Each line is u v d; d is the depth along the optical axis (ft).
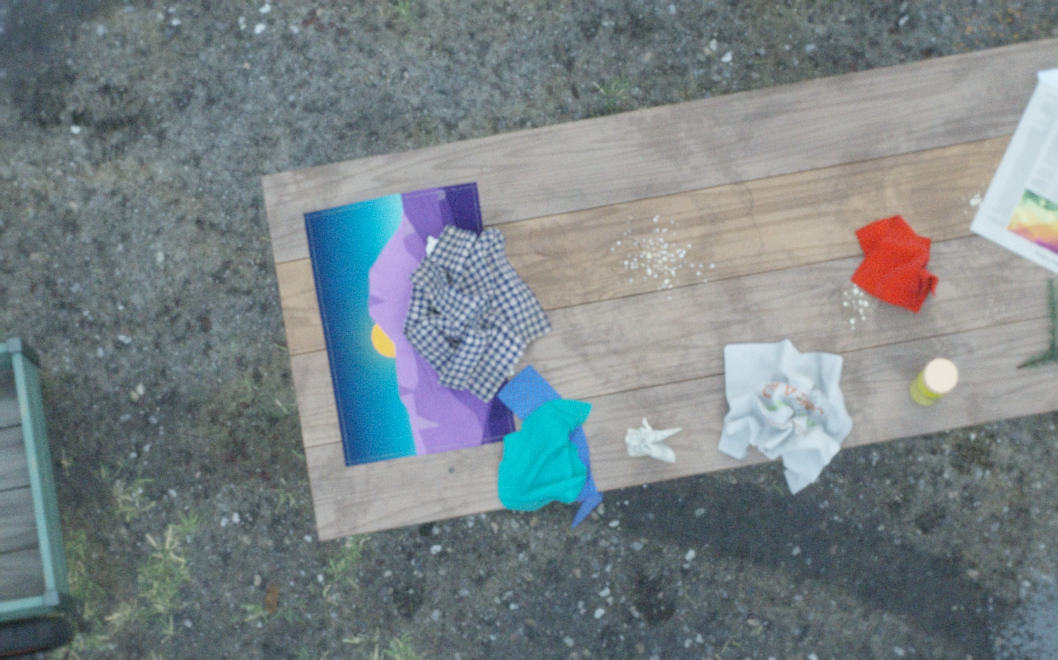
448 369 18.127
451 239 18.268
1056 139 18.510
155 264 20.906
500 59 21.127
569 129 18.511
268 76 21.102
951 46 21.156
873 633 20.561
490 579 20.602
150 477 20.692
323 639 20.538
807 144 18.505
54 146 21.023
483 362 18.169
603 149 18.494
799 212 18.443
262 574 20.600
